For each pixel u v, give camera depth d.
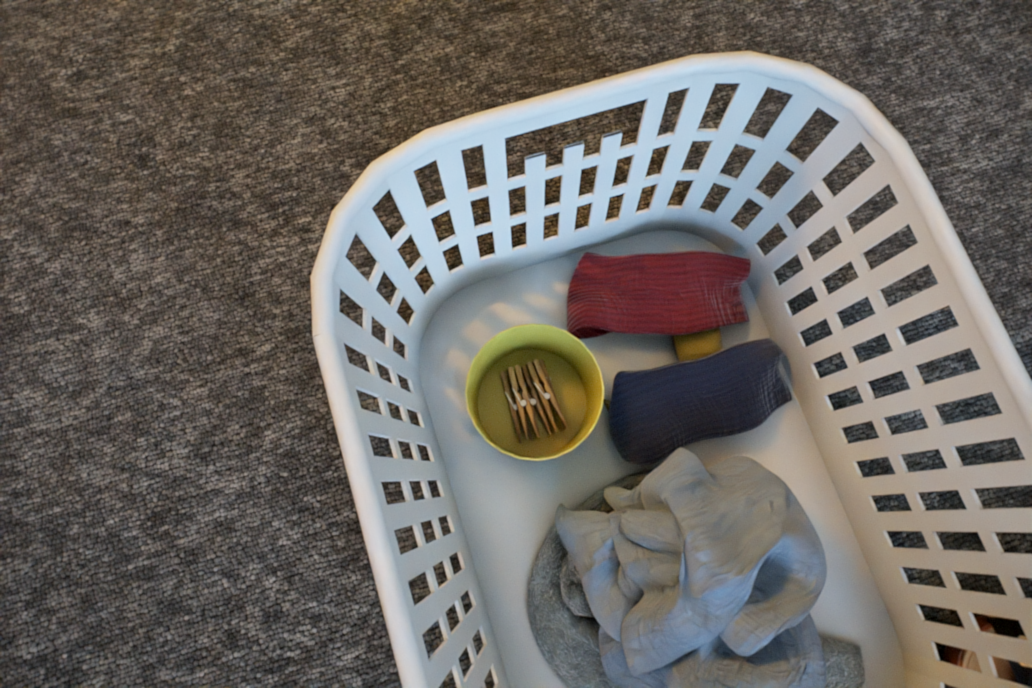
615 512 0.581
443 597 0.485
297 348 0.682
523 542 0.637
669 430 0.625
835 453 0.641
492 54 0.773
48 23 0.768
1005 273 0.722
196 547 0.633
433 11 0.785
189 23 0.772
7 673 0.603
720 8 0.796
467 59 0.770
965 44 0.792
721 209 0.662
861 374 0.575
